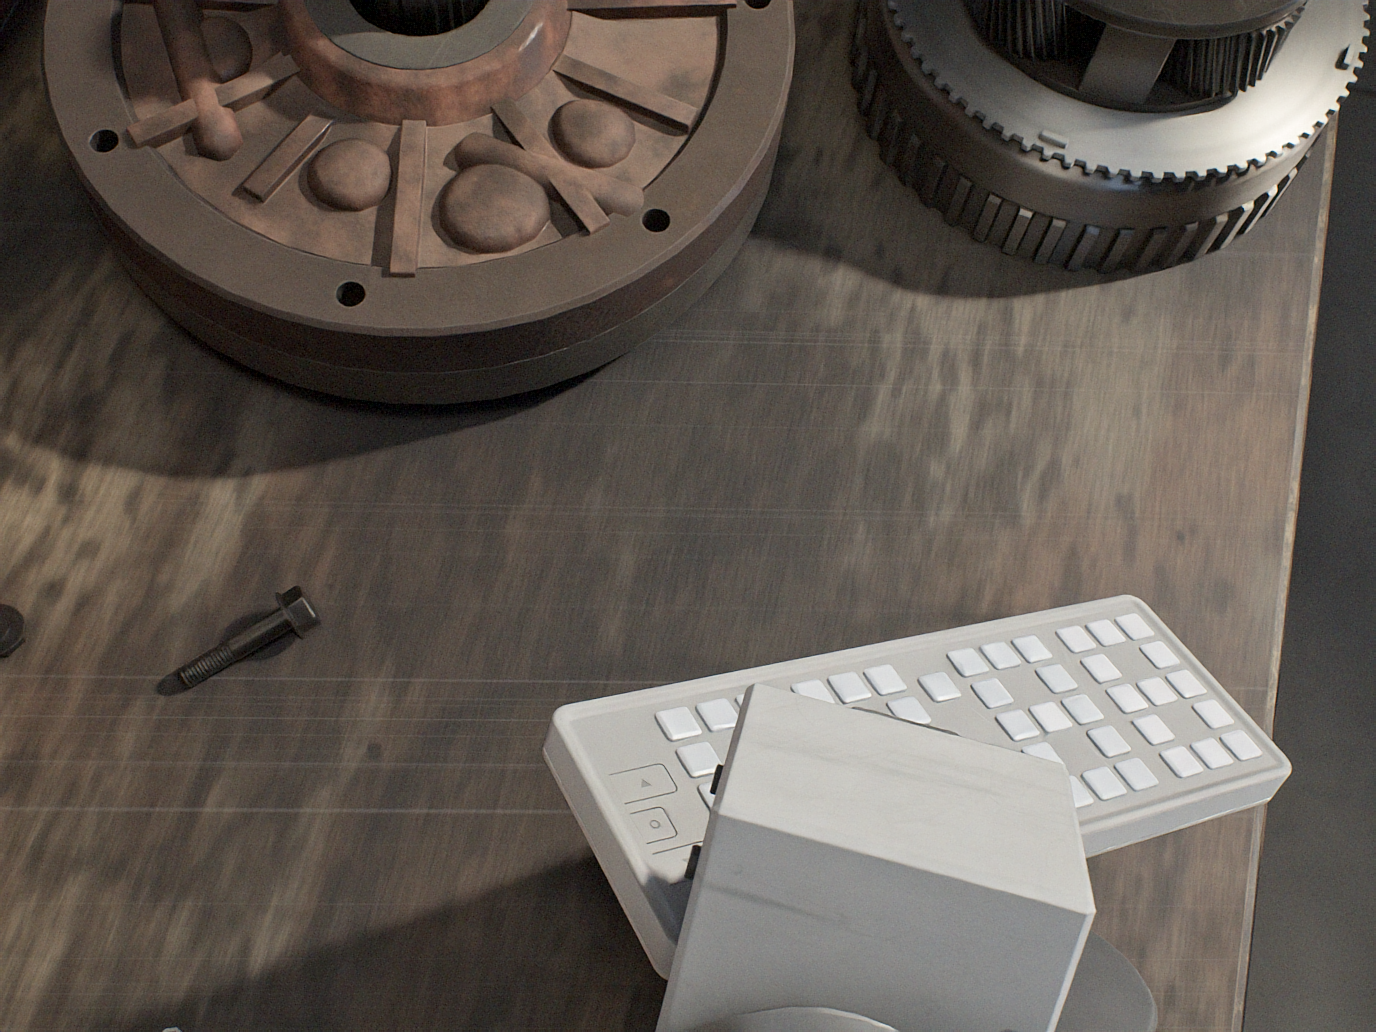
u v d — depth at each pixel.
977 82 0.550
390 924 0.477
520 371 0.522
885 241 0.590
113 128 0.514
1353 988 1.392
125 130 0.514
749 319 0.572
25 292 0.561
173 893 0.478
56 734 0.496
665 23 0.549
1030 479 0.552
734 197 0.518
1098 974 0.283
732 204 0.521
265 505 0.532
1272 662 0.528
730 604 0.526
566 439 0.548
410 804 0.493
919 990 0.256
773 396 0.560
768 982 0.260
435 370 0.511
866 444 0.554
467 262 0.504
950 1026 0.257
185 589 0.518
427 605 0.520
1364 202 1.748
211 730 0.499
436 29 0.521
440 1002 0.469
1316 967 1.398
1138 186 0.543
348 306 0.507
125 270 0.567
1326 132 0.622
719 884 0.256
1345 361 1.661
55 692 0.502
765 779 0.264
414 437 0.546
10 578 0.517
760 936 0.258
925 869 0.249
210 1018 0.464
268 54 0.531
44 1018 0.461
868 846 0.251
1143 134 0.545
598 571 0.529
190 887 0.479
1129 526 0.546
